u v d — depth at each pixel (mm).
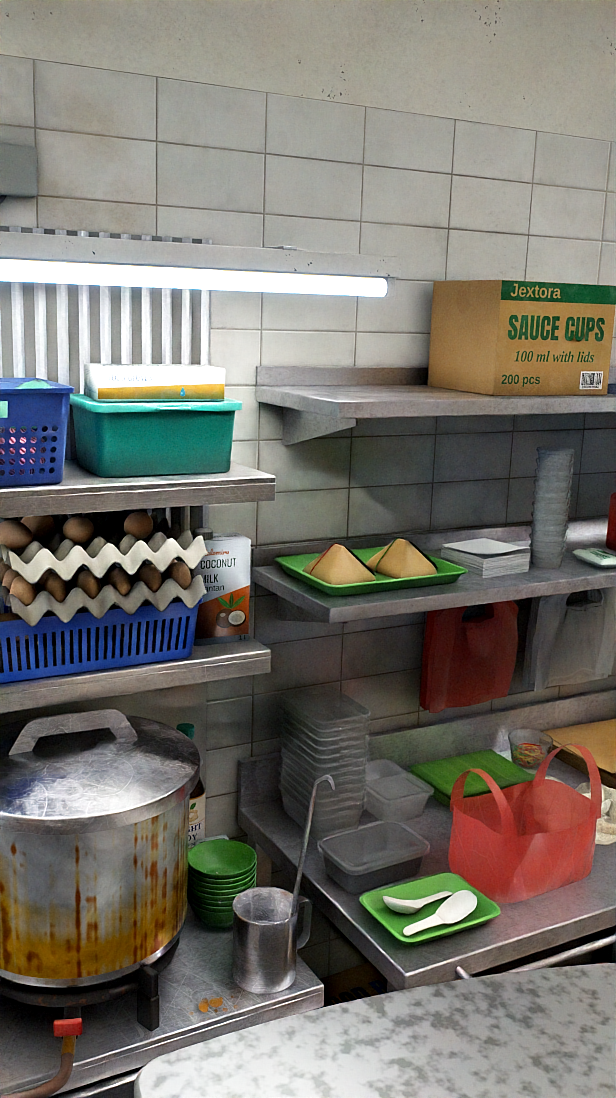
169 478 1595
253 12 1748
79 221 1686
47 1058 1467
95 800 1422
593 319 1902
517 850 1738
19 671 1529
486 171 2037
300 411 1875
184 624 1638
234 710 2027
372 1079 1210
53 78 1620
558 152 2109
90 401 1564
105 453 1565
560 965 2660
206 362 1836
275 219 1847
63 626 1541
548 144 2093
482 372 1868
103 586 1579
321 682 2112
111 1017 1556
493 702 2351
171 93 1712
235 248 1512
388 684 2196
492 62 1990
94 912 1445
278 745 2095
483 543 2048
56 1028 1406
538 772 1941
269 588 1913
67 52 1621
